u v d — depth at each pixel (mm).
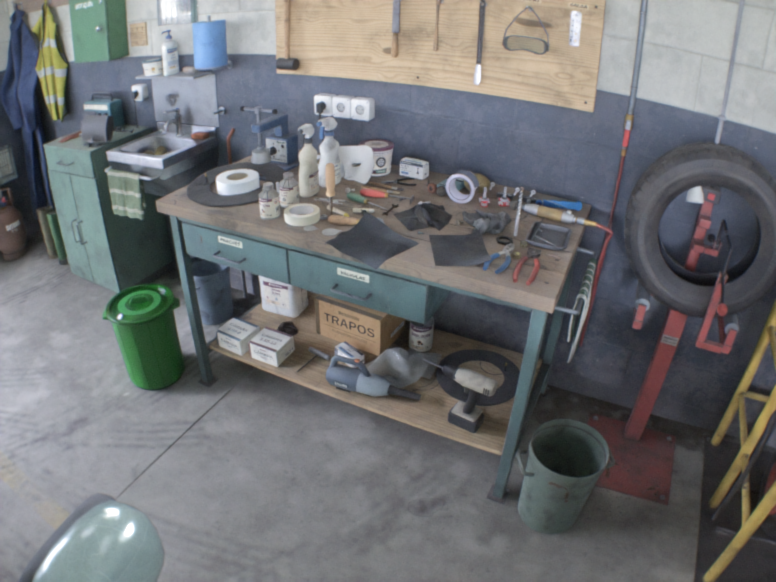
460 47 1849
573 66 1705
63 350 2501
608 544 1673
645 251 1548
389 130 2168
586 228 1990
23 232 3319
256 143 2498
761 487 1718
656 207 1476
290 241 1674
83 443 1990
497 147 2002
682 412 2145
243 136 2513
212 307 2679
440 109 2029
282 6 2064
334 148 1929
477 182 1853
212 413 2204
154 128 2758
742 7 1342
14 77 3021
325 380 2126
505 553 1669
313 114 2287
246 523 1749
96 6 2341
